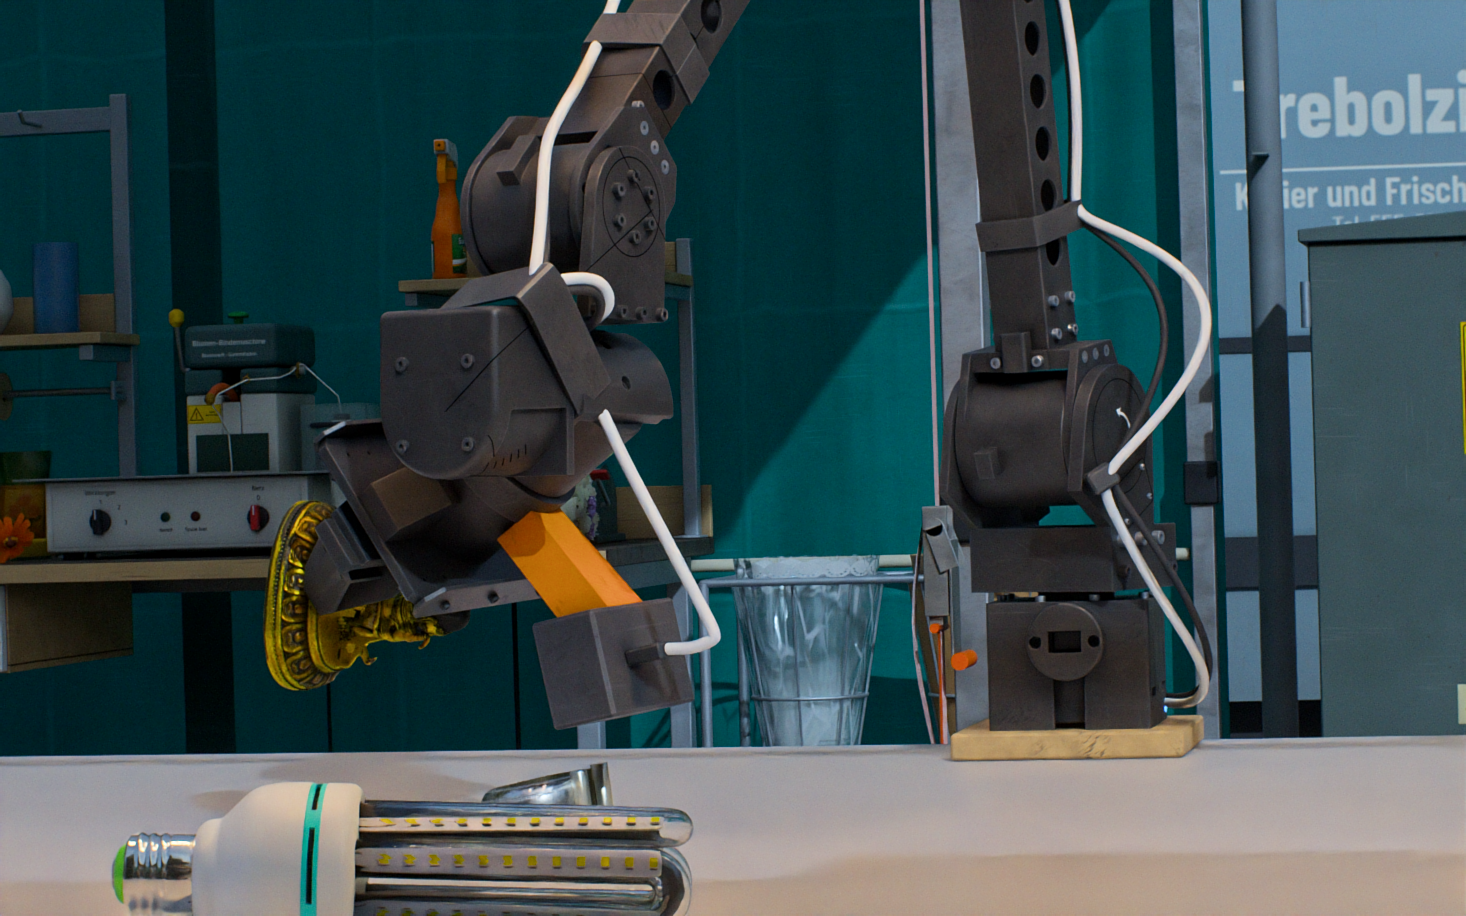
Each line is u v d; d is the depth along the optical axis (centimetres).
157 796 198.3
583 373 167.6
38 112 667.8
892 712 664.3
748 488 669.9
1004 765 202.7
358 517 171.2
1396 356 611.1
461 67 680.4
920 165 662.8
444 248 637.8
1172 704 211.8
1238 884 143.5
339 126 684.3
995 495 207.8
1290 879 144.6
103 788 204.5
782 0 669.4
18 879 158.1
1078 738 204.9
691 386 644.5
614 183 169.6
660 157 173.9
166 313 693.0
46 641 615.8
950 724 618.7
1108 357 207.2
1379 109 1046.2
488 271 172.8
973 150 404.4
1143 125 655.0
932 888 145.5
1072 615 205.3
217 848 123.3
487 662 680.8
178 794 199.2
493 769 210.3
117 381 660.4
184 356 692.3
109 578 593.9
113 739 694.3
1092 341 207.3
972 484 207.8
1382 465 611.7
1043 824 169.5
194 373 633.1
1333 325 613.1
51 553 651.9
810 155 667.6
